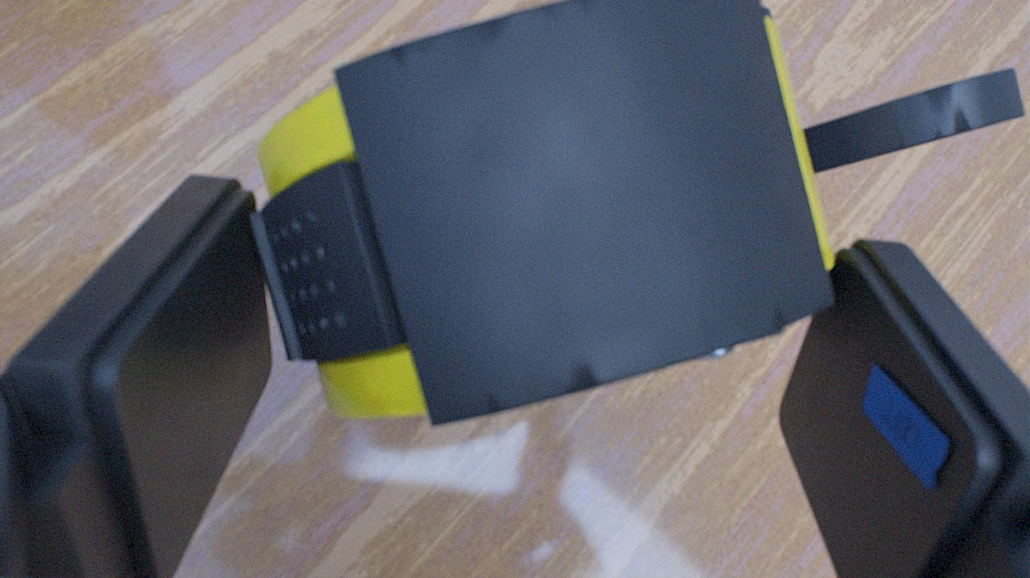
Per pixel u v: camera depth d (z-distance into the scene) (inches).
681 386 8.04
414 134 2.82
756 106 3.09
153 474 2.88
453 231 2.83
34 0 7.97
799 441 4.02
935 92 4.09
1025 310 8.82
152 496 2.89
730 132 2.99
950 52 9.48
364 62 2.83
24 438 2.56
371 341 3.00
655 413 7.93
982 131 9.28
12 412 2.65
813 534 7.89
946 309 3.18
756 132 3.07
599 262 2.83
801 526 7.89
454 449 7.56
